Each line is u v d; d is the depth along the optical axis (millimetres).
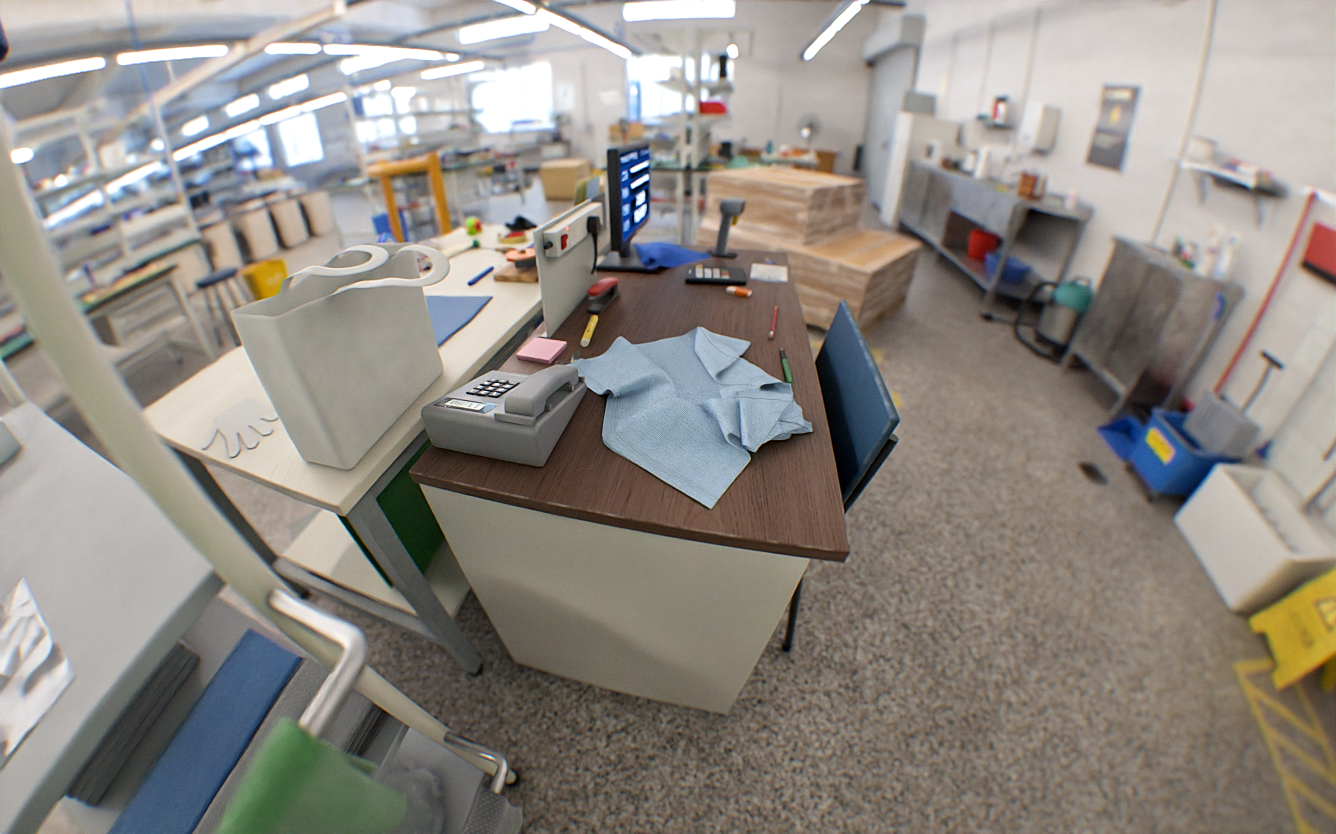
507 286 1160
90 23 2537
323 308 486
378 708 439
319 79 9783
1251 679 545
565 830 694
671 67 3529
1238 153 938
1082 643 861
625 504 531
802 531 484
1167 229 1489
